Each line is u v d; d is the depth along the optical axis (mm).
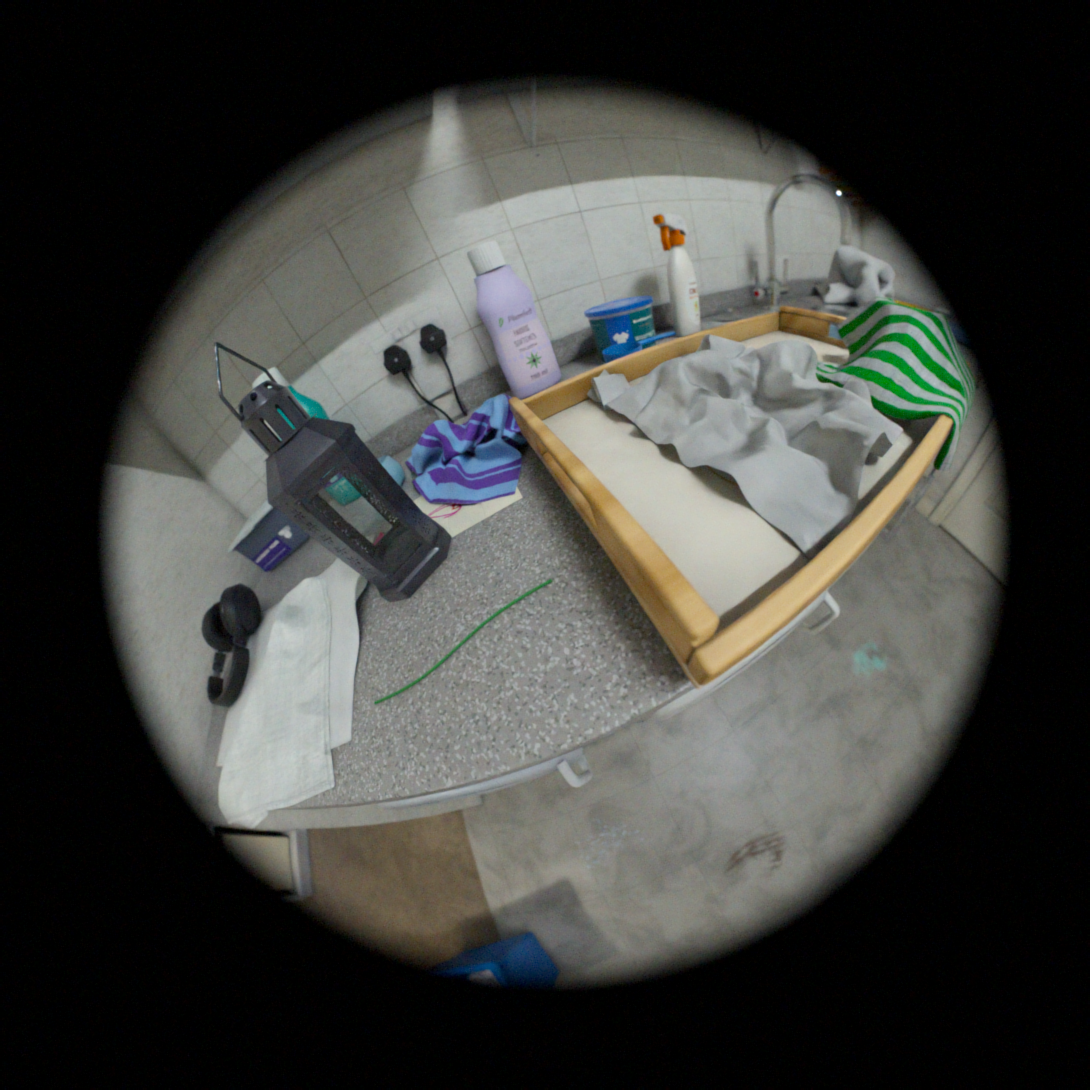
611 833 582
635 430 244
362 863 591
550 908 445
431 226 304
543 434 202
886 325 128
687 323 453
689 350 314
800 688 656
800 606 82
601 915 402
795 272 515
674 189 336
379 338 399
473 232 334
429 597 234
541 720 141
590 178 305
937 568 585
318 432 152
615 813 623
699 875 416
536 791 732
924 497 702
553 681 155
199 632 274
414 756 142
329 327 348
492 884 525
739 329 310
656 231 403
